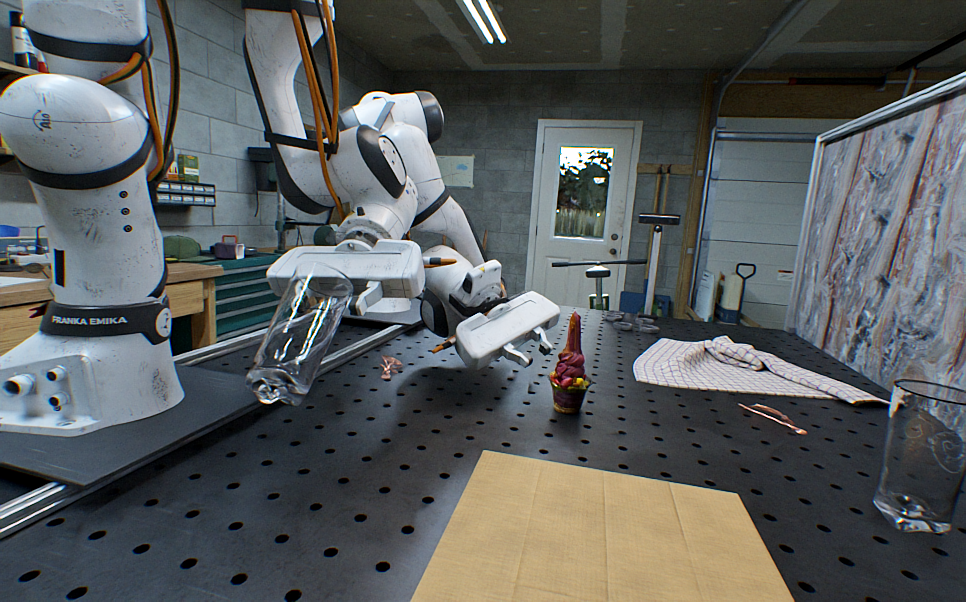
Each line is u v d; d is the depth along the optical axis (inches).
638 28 133.79
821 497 21.77
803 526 19.51
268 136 27.00
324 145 25.91
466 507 19.07
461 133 187.25
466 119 186.00
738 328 58.58
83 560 15.30
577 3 120.83
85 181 19.15
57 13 19.50
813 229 55.56
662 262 176.42
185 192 96.59
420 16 135.11
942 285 33.05
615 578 15.77
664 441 26.43
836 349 47.02
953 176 33.14
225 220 113.05
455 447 24.25
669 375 37.50
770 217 163.92
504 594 14.80
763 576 16.29
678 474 22.99
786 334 56.85
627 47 148.67
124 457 19.50
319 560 15.95
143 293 22.81
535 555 16.60
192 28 99.05
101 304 21.66
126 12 20.87
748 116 162.68
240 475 20.57
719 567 16.59
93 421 21.55
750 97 161.72
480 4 106.71
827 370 42.60
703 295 154.32
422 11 131.64
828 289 50.12
